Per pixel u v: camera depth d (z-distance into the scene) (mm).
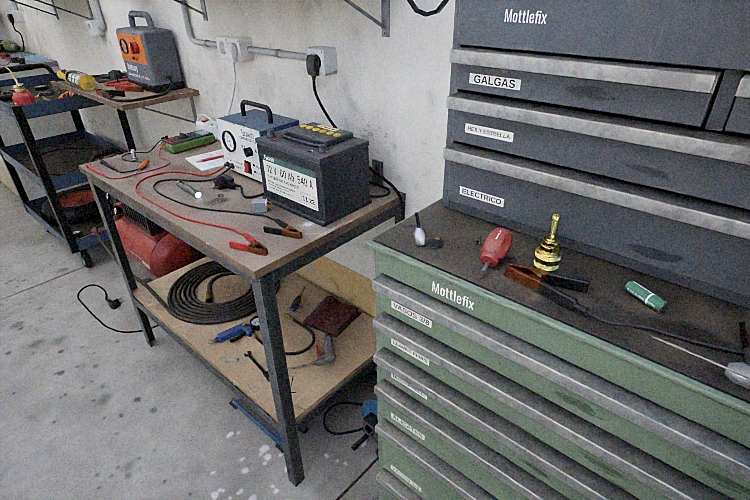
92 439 1526
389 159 1278
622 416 489
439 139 1140
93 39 2279
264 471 1417
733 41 437
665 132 490
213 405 1637
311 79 1358
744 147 449
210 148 1632
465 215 743
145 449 1490
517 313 554
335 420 1573
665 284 574
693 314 524
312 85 1366
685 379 448
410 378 721
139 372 1779
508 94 607
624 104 521
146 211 1247
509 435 628
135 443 1510
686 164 504
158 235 1968
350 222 1140
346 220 1145
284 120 1325
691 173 504
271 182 1201
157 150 1624
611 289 567
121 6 1954
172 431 1547
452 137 691
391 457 905
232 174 1419
